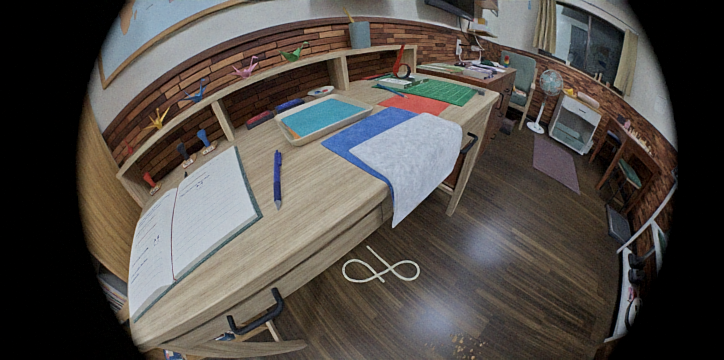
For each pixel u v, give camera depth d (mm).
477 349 388
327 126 288
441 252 798
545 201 908
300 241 151
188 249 117
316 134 282
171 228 136
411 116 334
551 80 1210
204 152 305
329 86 530
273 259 135
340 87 533
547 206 877
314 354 431
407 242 865
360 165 229
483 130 565
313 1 366
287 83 466
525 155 1325
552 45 1069
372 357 434
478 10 995
